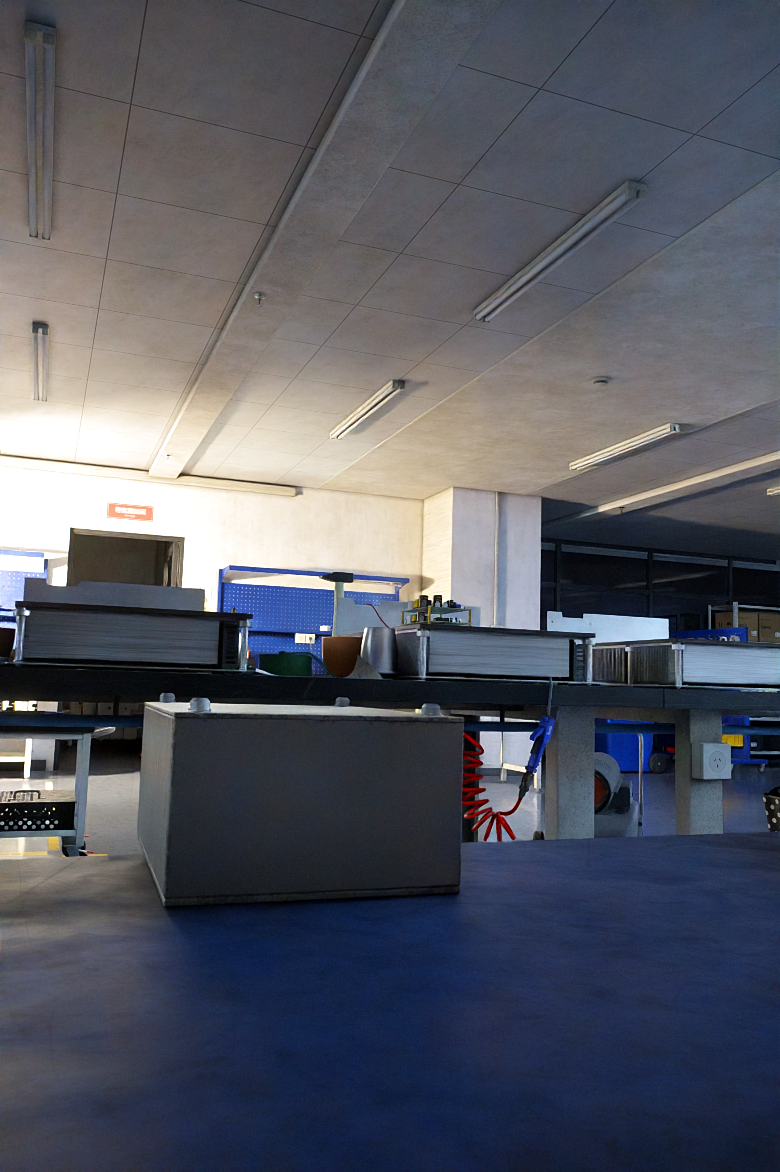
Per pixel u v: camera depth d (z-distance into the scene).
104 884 0.373
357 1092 0.189
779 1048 0.219
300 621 8.585
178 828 0.342
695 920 0.342
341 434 6.750
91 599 2.330
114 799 5.988
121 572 11.111
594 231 3.668
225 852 0.347
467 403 6.065
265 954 0.283
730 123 3.026
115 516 8.115
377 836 0.366
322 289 4.385
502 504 8.732
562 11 2.550
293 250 3.869
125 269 4.234
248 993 0.247
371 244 3.925
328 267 4.153
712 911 0.357
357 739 0.368
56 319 4.848
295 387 5.842
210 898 0.343
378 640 2.024
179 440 6.974
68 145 3.262
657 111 2.975
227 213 3.702
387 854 0.367
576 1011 0.241
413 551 9.118
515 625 8.657
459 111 3.005
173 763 0.344
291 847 0.355
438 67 2.704
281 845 0.354
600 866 0.444
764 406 5.945
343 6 2.556
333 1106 0.182
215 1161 0.160
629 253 3.938
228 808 0.349
